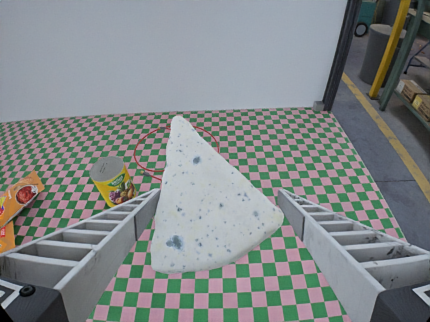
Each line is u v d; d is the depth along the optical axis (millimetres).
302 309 369
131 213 114
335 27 632
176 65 710
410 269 67
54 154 679
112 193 493
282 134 712
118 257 93
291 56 694
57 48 655
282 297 386
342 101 2200
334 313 359
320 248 93
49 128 783
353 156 632
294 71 728
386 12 3790
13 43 628
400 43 2032
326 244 88
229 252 129
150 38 651
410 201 1336
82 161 653
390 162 1588
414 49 3403
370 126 1902
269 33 647
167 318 366
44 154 681
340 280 75
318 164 615
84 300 65
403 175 1493
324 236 90
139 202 137
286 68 721
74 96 773
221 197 144
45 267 67
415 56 2497
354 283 66
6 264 67
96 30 627
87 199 553
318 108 791
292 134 710
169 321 363
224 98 792
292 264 428
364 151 1682
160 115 811
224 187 147
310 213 115
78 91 760
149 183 586
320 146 666
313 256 100
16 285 53
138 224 116
